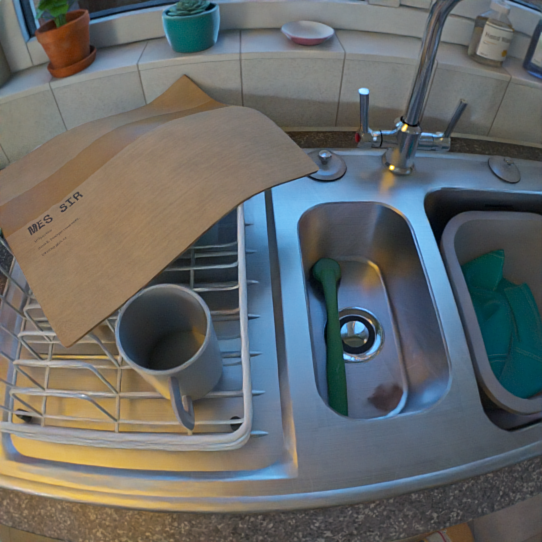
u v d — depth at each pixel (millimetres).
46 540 953
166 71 507
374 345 551
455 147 621
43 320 442
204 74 521
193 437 264
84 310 336
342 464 358
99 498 326
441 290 464
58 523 307
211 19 456
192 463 362
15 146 569
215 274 481
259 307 458
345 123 619
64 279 353
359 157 589
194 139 423
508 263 661
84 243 375
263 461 365
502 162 592
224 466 362
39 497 320
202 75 522
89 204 397
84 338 431
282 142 449
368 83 550
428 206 586
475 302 640
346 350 547
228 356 424
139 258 361
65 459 352
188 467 359
